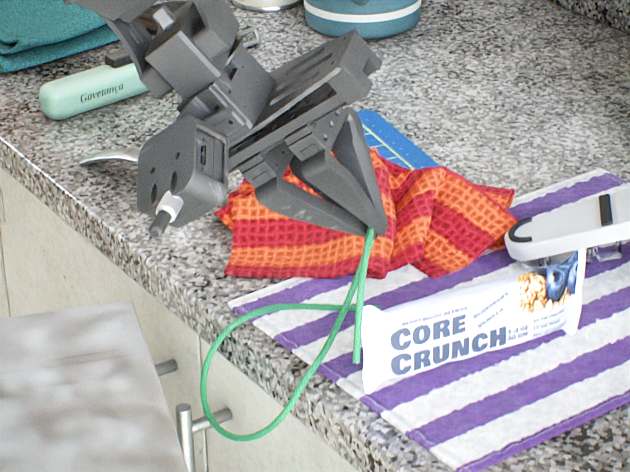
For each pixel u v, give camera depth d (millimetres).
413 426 982
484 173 1292
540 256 1122
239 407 1205
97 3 906
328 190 956
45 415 1010
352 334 1077
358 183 960
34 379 1046
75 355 1071
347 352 1058
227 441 1240
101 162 1328
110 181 1297
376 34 1547
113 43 1564
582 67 1481
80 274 1406
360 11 1535
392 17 1544
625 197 1129
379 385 1023
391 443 972
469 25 1582
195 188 861
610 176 1276
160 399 1022
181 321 1252
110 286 1355
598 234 1106
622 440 969
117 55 1423
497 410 995
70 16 1557
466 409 997
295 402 1026
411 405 1002
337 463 1098
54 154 1344
